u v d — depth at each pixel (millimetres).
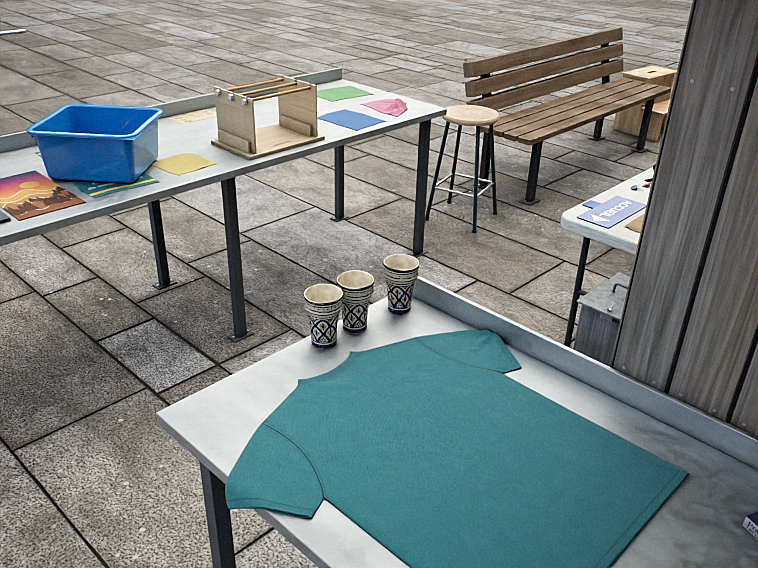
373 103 3472
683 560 1185
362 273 1733
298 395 1523
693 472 1363
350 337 1726
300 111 2980
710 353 1379
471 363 1640
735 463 1387
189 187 2552
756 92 1167
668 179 1320
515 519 1246
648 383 1500
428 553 1178
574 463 1369
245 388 1546
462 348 1691
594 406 1525
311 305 1611
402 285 1769
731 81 1188
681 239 1342
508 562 1167
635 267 1435
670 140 1293
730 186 1247
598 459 1380
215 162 2725
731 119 1208
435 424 1455
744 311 1305
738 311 1312
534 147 4299
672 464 1380
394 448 1391
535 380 1598
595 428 1457
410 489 1300
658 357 1462
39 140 2430
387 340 1719
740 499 1306
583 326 1822
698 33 1199
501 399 1530
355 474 1328
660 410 1483
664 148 1306
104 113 2684
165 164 2691
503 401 1524
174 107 3212
